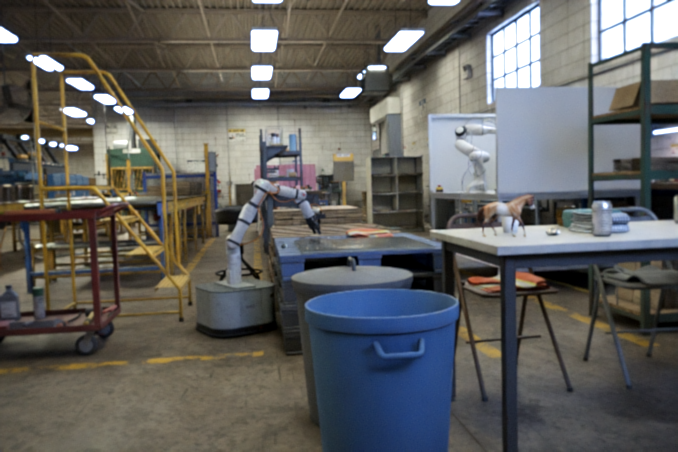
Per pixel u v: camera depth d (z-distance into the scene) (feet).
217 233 40.697
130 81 66.566
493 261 6.942
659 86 12.314
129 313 14.585
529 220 30.929
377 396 5.720
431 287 12.029
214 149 68.266
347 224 20.941
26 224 19.555
